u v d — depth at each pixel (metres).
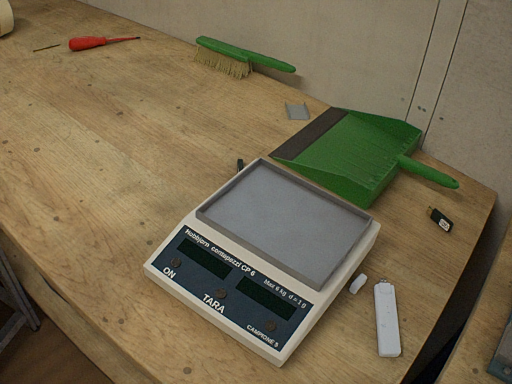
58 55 1.150
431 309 0.655
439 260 0.729
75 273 0.657
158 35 1.255
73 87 1.032
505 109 0.779
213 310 0.600
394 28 0.849
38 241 0.693
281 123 0.976
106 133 0.910
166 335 0.598
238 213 0.691
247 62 1.083
